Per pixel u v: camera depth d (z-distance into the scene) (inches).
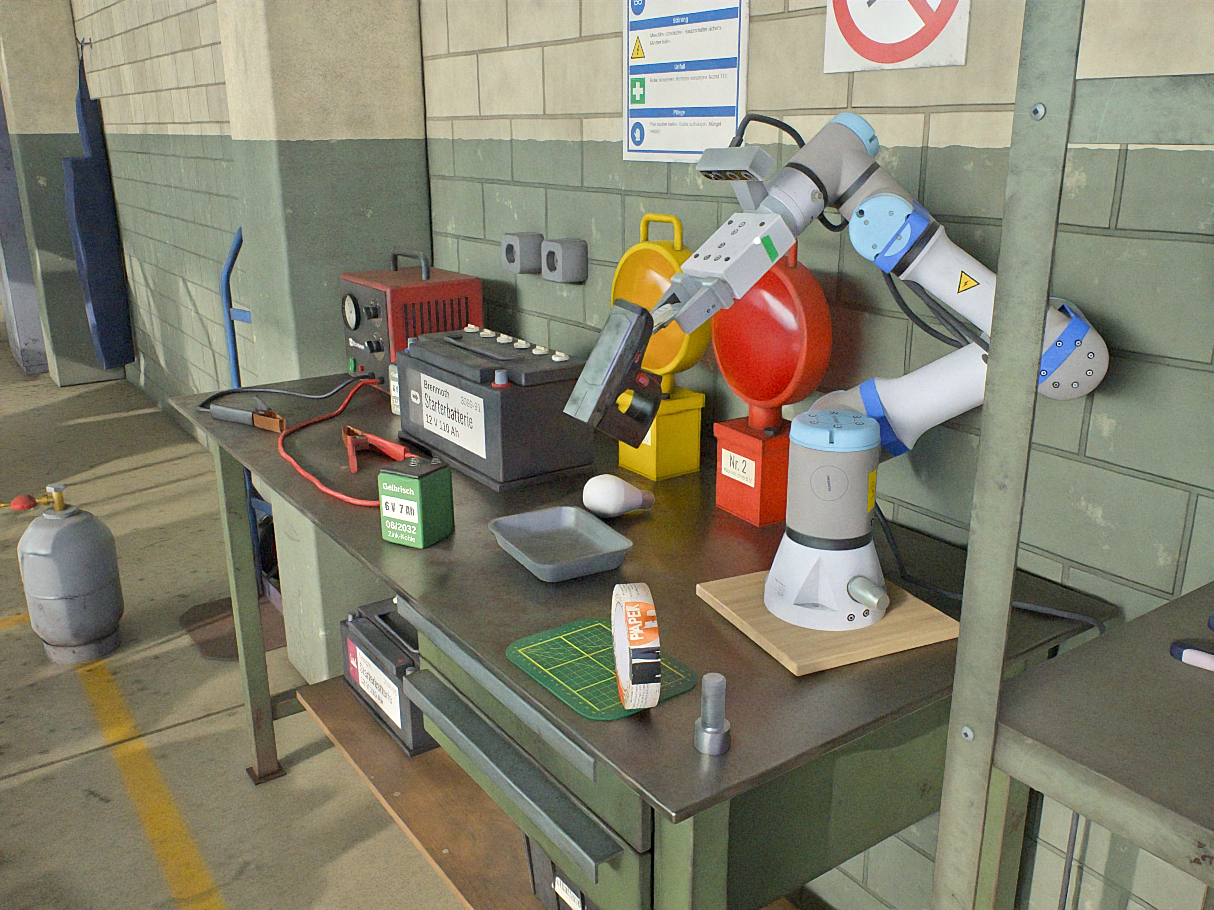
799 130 56.28
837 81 53.56
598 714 37.01
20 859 80.21
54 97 211.98
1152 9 40.31
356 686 88.03
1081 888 50.09
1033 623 43.68
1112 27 41.68
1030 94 23.22
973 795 28.12
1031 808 51.66
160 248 183.99
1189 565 42.99
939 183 49.62
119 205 206.34
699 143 62.84
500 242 84.96
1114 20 41.57
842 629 41.99
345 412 76.54
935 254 39.17
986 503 26.11
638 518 55.60
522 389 58.81
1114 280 43.45
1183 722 27.11
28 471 170.75
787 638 41.40
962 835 28.69
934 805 47.64
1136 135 21.61
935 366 44.37
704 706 34.66
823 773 42.14
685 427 61.60
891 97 51.00
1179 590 43.52
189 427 190.27
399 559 50.56
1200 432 41.66
